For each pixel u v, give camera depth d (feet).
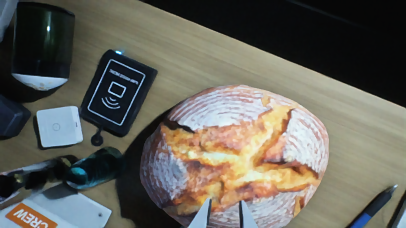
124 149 1.440
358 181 1.225
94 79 1.415
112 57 1.384
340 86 1.222
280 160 0.923
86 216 1.480
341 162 1.236
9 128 1.490
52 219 1.305
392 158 1.195
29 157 1.558
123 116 1.387
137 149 1.426
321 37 3.984
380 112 1.196
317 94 1.242
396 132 1.187
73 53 1.474
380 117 1.197
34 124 1.541
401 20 3.764
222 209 0.976
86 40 1.455
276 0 4.082
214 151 0.985
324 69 3.996
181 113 1.115
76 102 1.483
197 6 4.317
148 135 1.410
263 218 1.010
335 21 3.938
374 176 1.212
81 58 1.466
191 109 1.101
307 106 1.253
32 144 1.550
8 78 1.562
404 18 3.756
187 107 1.124
